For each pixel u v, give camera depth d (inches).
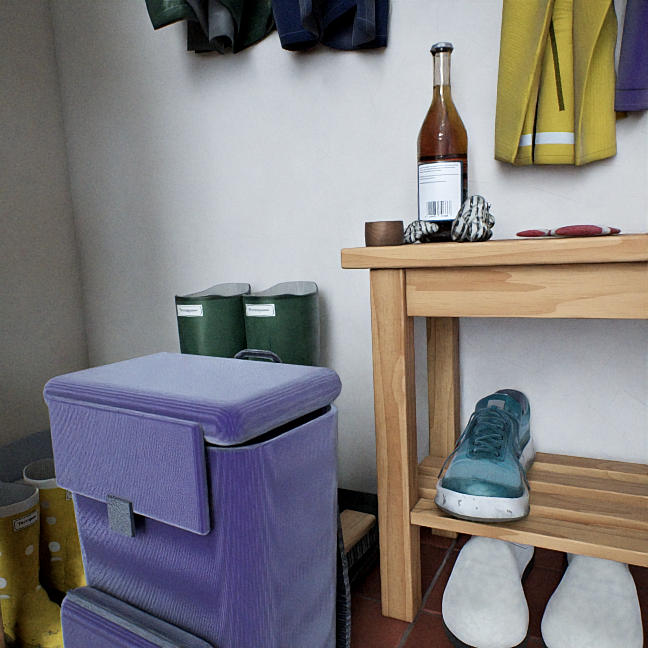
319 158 39.09
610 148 30.36
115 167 47.02
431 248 24.41
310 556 19.64
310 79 38.58
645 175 31.05
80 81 47.32
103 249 48.87
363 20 32.03
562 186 32.85
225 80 41.42
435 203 31.35
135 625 18.73
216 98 41.96
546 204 33.34
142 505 18.38
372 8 32.63
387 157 37.03
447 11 34.23
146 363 23.09
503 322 35.32
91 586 22.13
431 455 35.34
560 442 34.87
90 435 19.46
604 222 32.19
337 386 20.45
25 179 45.79
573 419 34.36
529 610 28.55
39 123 46.82
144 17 43.69
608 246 21.51
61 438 20.47
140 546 19.87
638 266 21.95
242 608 17.86
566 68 29.66
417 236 29.27
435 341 34.21
